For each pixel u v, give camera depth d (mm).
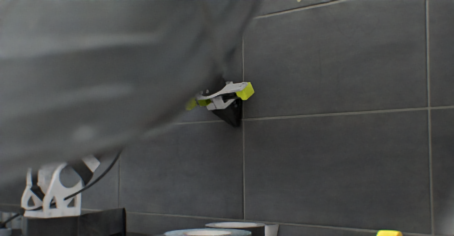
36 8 346
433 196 1132
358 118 1235
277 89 1367
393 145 1185
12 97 266
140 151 1651
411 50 1170
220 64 255
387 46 1201
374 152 1210
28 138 209
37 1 350
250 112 1413
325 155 1281
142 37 205
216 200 1470
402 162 1172
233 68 1452
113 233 1445
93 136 201
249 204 1405
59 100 168
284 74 1356
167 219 1574
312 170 1300
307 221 1303
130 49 284
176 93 233
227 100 1382
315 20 1310
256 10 293
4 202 2069
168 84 247
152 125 210
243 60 1436
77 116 225
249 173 1408
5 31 339
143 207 1634
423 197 1144
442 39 1133
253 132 1405
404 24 1181
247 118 1421
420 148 1151
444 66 1128
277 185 1356
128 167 1679
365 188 1219
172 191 1566
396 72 1187
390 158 1188
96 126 210
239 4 294
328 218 1270
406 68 1174
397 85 1185
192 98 234
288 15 1356
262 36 1400
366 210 1216
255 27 1414
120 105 229
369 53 1225
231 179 1442
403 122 1174
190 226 1521
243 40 1438
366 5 1234
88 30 314
